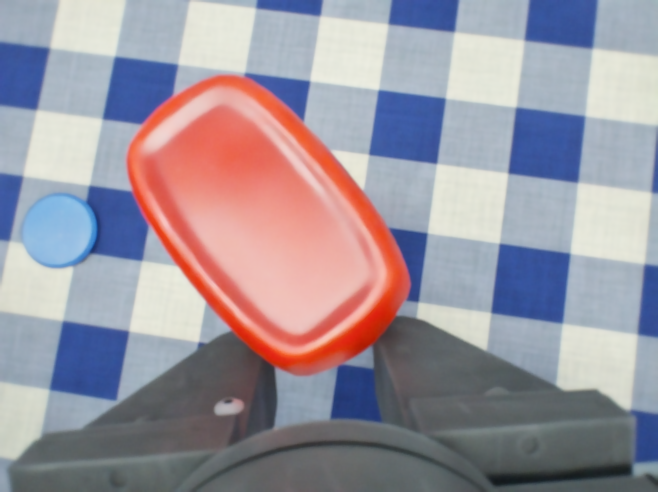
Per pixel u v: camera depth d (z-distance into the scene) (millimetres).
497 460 89
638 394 286
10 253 308
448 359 134
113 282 303
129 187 309
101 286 304
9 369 301
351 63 311
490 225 298
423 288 296
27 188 311
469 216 299
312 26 314
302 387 293
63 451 90
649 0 307
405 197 301
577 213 296
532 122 303
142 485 87
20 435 297
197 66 314
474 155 302
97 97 315
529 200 298
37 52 319
